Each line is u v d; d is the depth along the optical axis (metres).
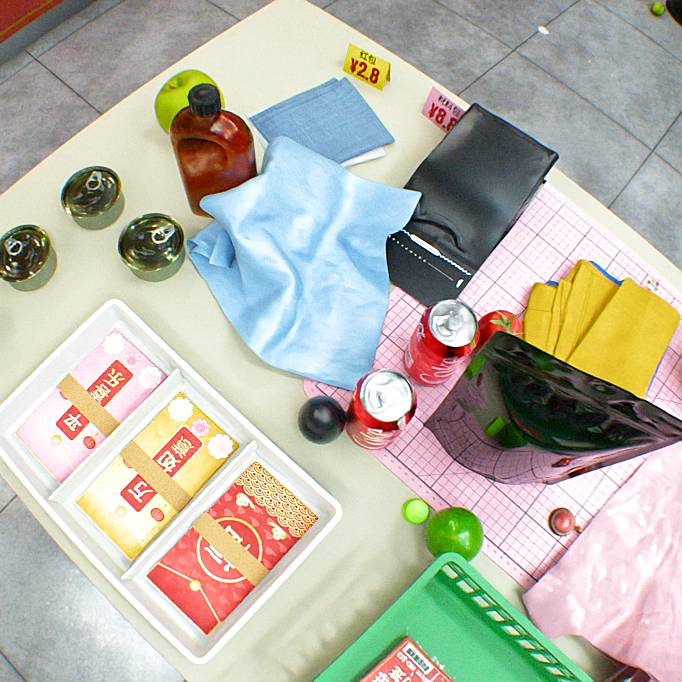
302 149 0.710
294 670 0.566
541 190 0.789
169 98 0.703
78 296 0.698
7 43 1.758
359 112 0.809
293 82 0.836
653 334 0.677
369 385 0.554
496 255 0.747
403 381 0.558
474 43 1.933
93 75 1.795
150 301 0.701
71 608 1.239
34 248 0.679
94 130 0.789
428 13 1.977
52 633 1.213
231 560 0.595
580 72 1.925
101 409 0.642
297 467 0.603
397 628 0.585
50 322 0.684
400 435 0.659
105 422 0.637
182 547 0.596
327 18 0.892
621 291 0.703
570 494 0.644
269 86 0.831
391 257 0.730
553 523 0.626
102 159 0.771
